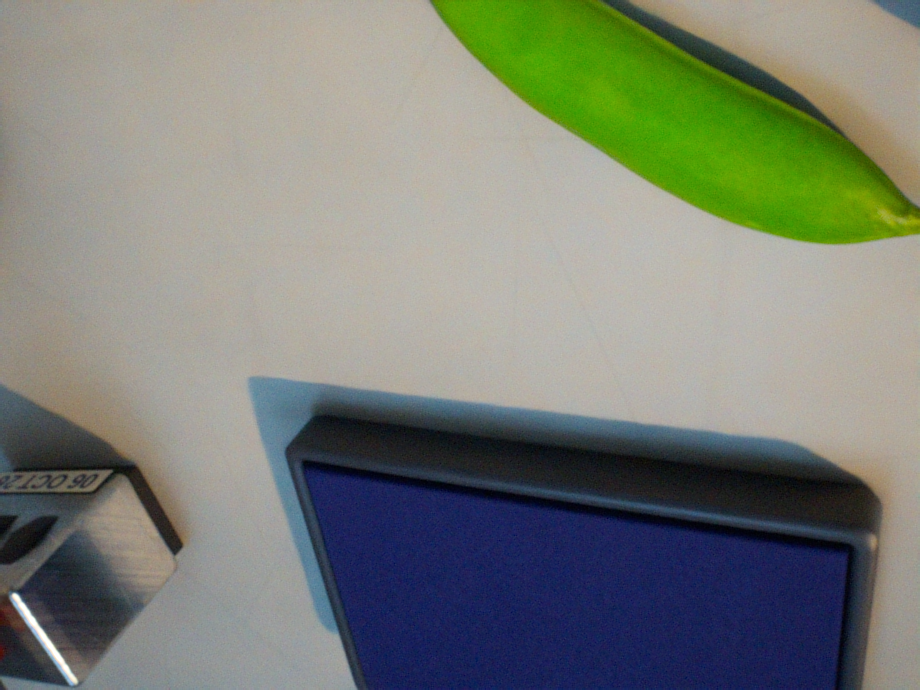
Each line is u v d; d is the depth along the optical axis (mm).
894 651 182
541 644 199
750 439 170
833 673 174
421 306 182
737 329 160
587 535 178
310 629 251
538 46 136
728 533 167
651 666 190
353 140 169
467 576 197
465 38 140
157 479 243
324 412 207
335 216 179
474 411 191
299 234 184
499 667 208
